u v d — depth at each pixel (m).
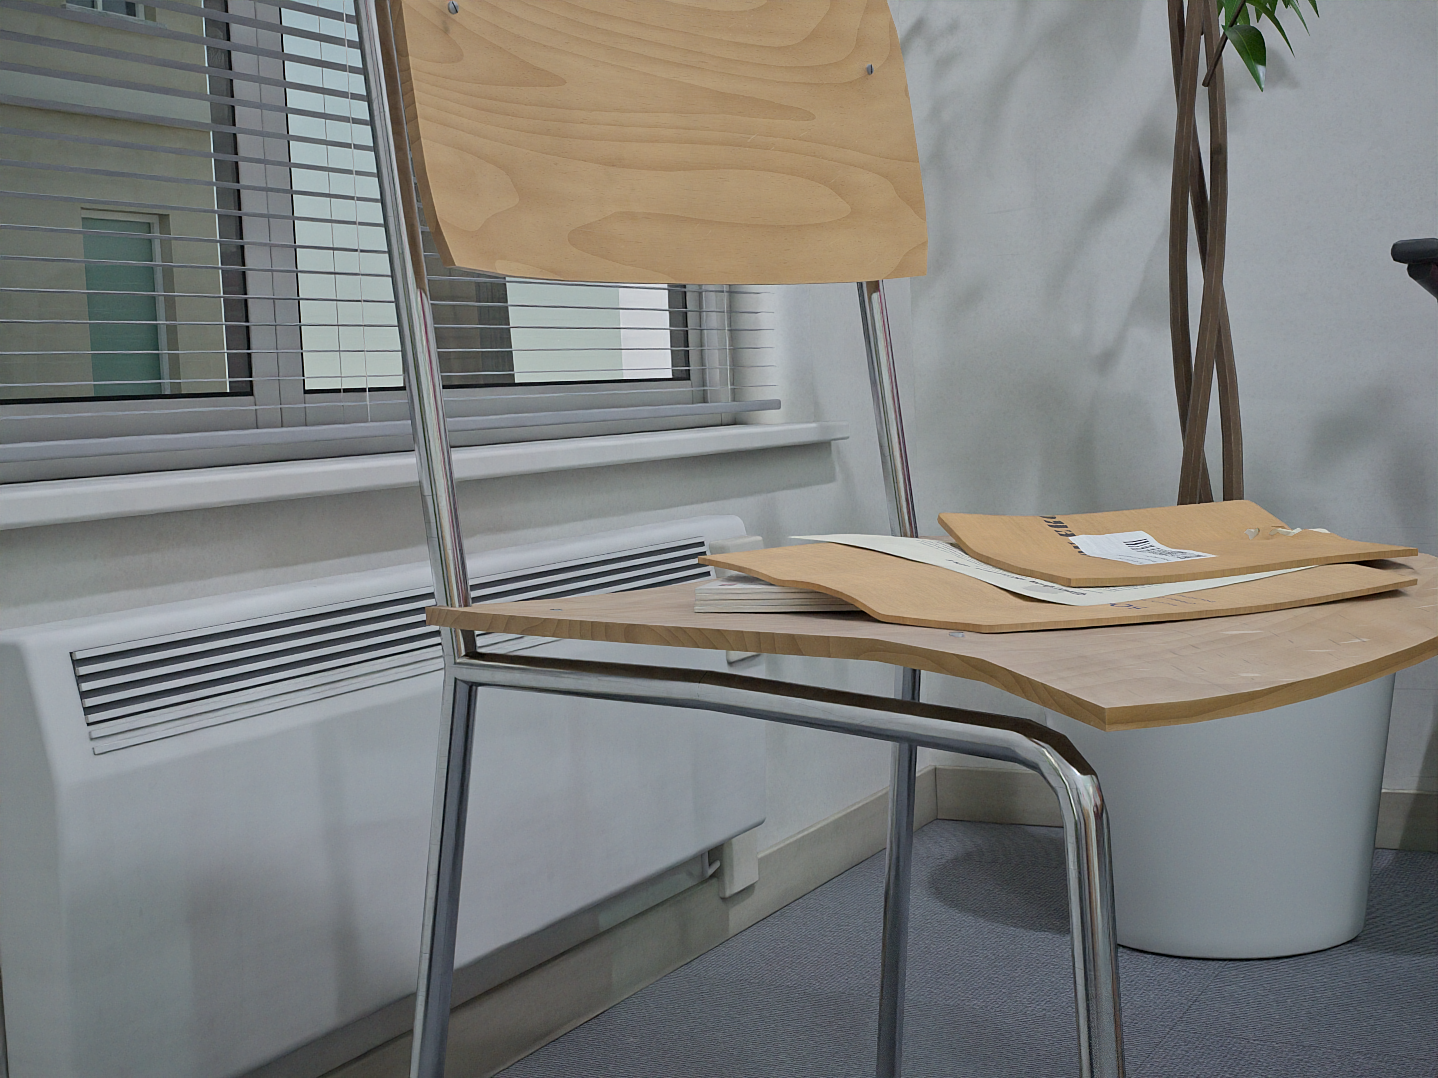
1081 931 0.726
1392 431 2.190
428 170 0.939
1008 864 2.239
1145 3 2.278
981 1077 1.560
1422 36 2.138
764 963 1.898
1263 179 2.232
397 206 0.968
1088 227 2.334
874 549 0.993
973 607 0.881
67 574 1.226
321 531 1.443
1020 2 2.350
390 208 0.969
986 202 2.392
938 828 2.436
